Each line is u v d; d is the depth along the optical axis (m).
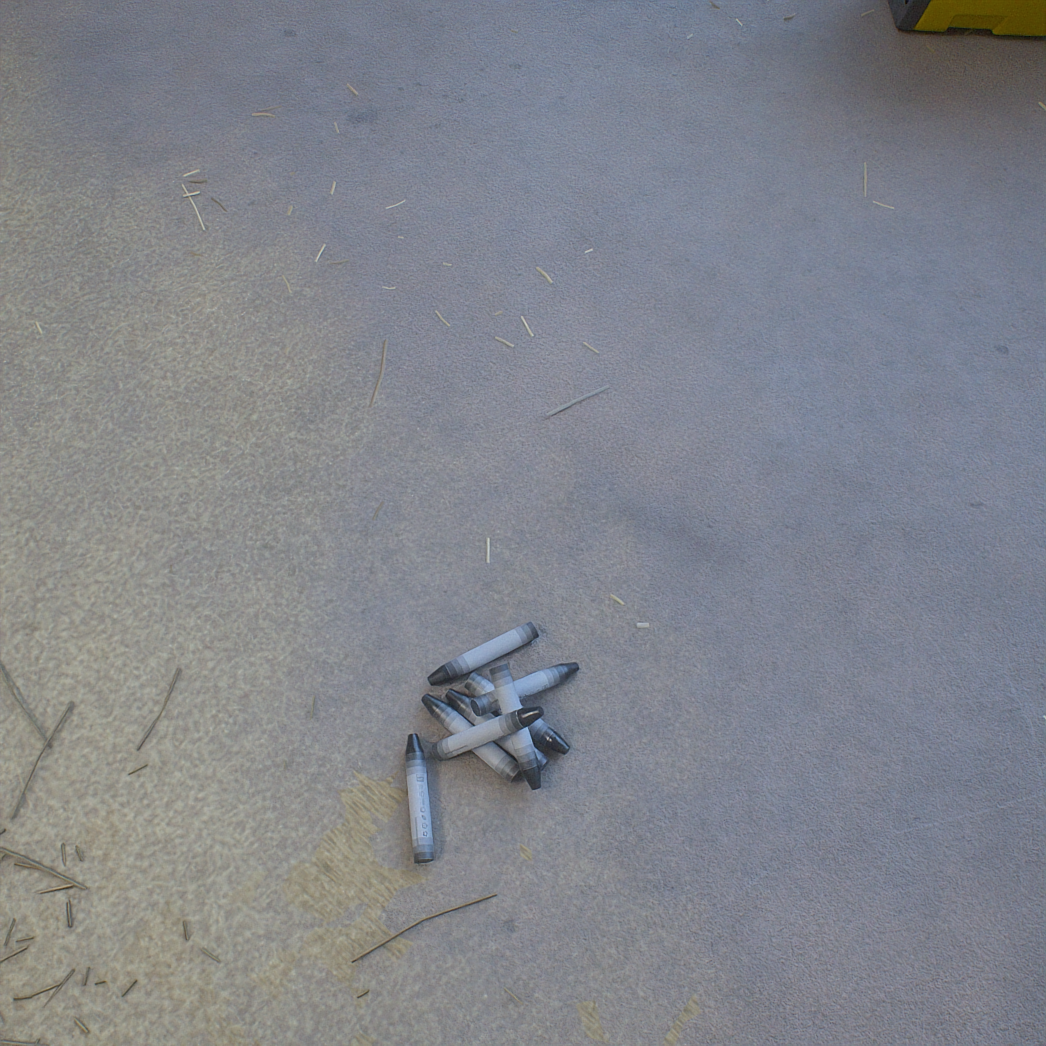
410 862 0.647
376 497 0.785
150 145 0.988
